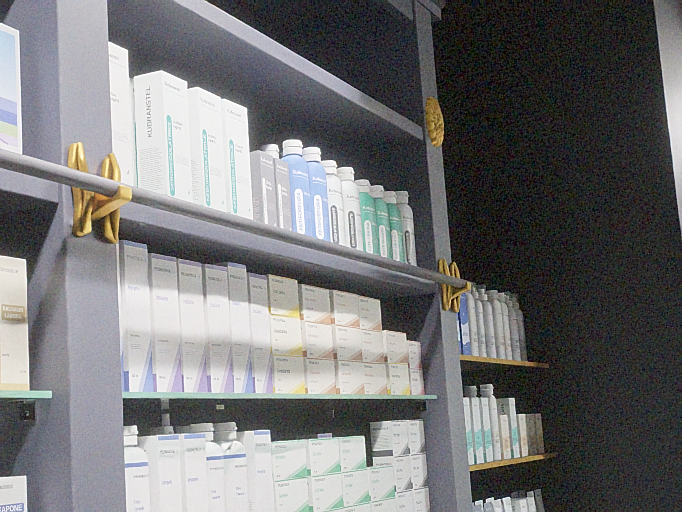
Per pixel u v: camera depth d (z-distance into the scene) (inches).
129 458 56.26
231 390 64.45
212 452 62.92
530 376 133.97
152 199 53.66
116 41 66.93
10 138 50.05
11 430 50.30
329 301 77.69
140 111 61.89
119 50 57.99
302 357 73.09
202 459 61.63
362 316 82.47
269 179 71.18
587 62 135.37
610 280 131.31
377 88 97.01
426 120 95.11
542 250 135.08
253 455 66.94
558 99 136.35
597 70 134.75
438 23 144.08
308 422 95.86
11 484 48.11
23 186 48.54
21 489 48.64
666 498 126.00
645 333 128.97
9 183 47.77
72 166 50.84
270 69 73.88
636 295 129.87
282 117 84.98
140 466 56.49
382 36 97.37
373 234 84.87
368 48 97.80
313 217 77.11
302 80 76.60
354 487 78.45
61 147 50.93
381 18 97.60
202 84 75.96
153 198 53.72
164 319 59.44
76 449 49.08
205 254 66.44
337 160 97.84
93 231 52.15
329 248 70.67
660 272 129.04
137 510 55.97
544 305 134.23
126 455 56.27
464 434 93.71
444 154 141.72
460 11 142.99
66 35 52.23
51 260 50.43
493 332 117.37
